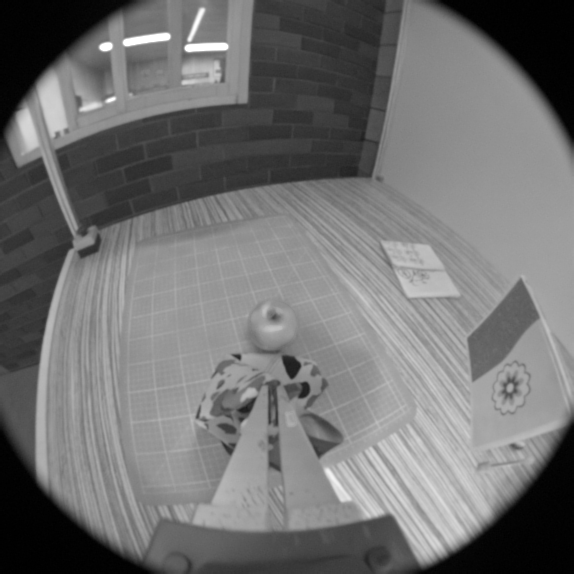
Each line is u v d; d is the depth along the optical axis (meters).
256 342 0.319
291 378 0.302
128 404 0.256
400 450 0.240
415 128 0.691
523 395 0.166
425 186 0.777
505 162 0.424
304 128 0.902
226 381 0.253
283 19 0.466
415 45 0.455
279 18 0.461
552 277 0.373
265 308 0.320
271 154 0.942
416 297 0.449
